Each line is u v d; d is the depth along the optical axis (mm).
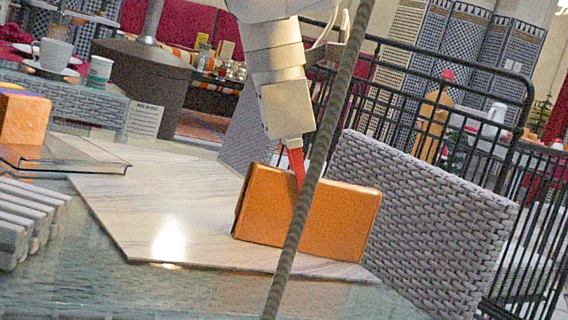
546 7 6602
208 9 7812
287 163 3465
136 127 3144
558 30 11827
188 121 6526
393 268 1298
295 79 931
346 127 3922
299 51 933
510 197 3223
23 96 1104
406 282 1259
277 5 841
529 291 2925
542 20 6626
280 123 936
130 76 3090
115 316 674
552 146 4960
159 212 986
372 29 8256
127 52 3080
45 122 1130
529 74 6742
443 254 1248
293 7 850
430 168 1286
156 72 3114
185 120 6532
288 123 937
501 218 1136
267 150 2304
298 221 307
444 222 1228
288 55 921
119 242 827
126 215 932
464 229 1186
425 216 1262
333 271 952
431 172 1276
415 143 6508
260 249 954
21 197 775
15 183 801
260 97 934
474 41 6571
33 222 702
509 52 6553
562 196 2782
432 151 6470
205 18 7767
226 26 7887
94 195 977
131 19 7351
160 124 3205
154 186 1112
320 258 993
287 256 310
